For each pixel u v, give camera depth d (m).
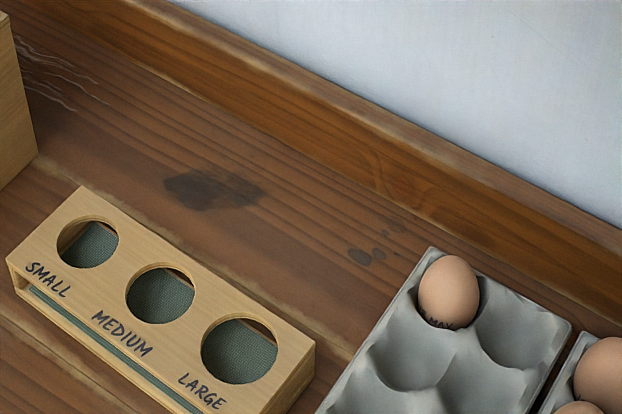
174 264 0.689
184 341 0.650
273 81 0.768
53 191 0.774
